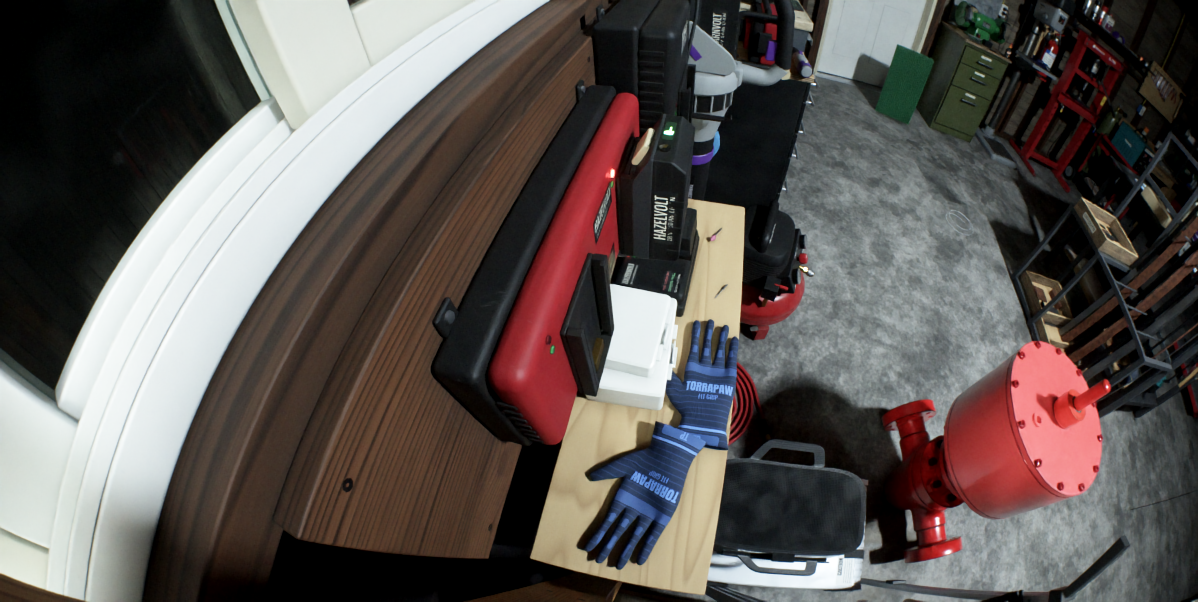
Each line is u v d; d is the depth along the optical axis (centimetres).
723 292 72.1
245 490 9.9
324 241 15.5
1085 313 119.6
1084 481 43.2
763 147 135.0
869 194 200.3
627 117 33.6
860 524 71.1
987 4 174.0
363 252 16.0
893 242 179.5
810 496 75.4
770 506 75.0
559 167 28.4
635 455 54.7
